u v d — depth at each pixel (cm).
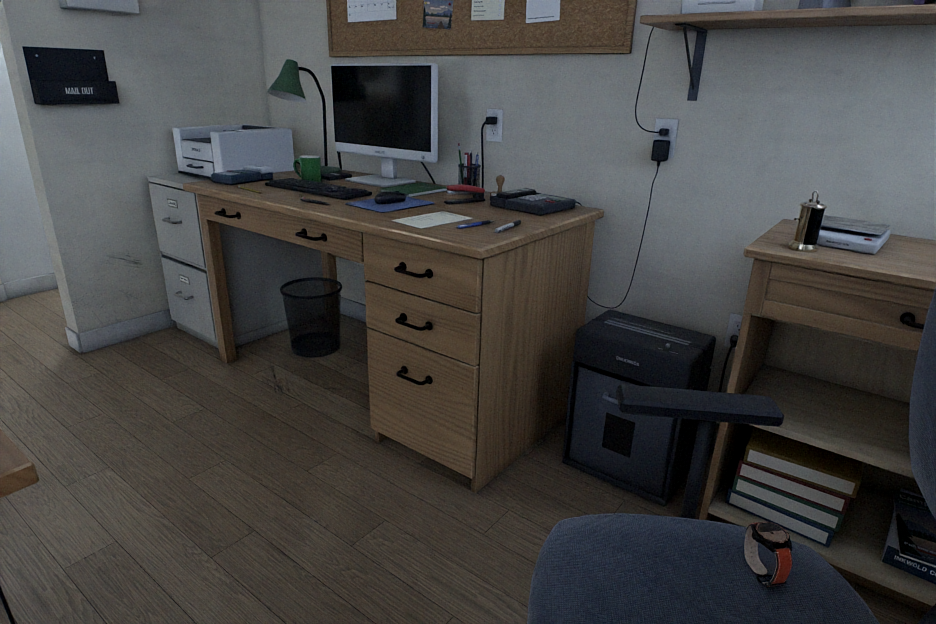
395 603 133.3
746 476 148.7
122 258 254.2
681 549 84.7
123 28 232.8
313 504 164.1
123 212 250.0
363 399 219.4
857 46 143.1
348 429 200.2
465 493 170.2
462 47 211.8
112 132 239.0
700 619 73.6
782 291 127.0
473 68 212.9
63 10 215.5
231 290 250.7
